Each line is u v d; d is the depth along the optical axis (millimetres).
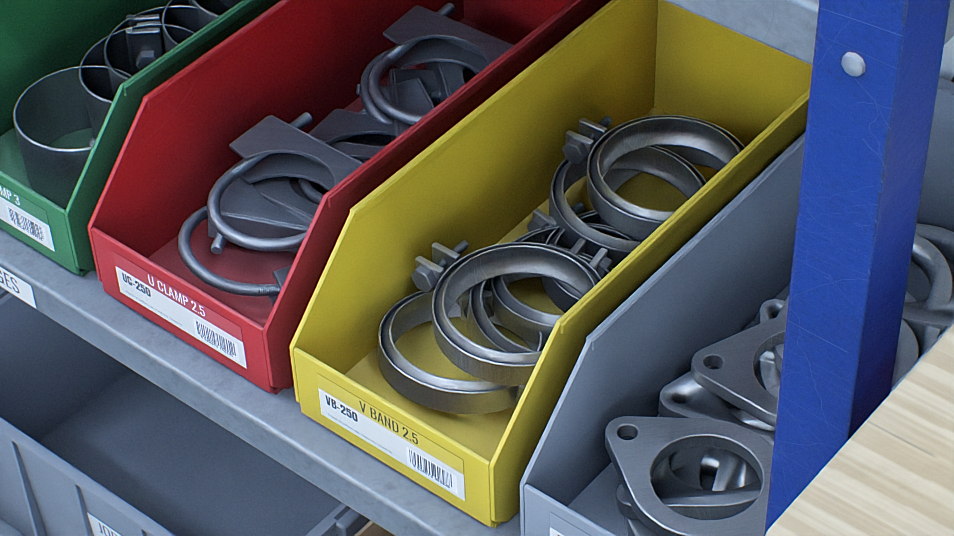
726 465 1184
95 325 1314
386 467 1219
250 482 1807
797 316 871
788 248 1290
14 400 1793
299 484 1804
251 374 1259
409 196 1240
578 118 1365
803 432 912
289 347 1246
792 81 1345
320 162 1317
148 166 1307
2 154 1424
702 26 1370
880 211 807
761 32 798
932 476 779
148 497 1797
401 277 1272
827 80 784
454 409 1217
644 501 1126
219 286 1285
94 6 1457
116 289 1311
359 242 1218
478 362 1194
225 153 1364
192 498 1795
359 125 1393
